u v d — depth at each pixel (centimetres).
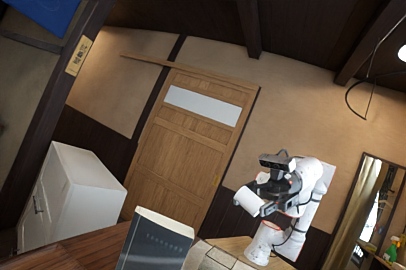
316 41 154.7
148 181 219.0
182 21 213.0
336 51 154.2
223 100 207.7
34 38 143.9
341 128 172.2
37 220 106.4
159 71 244.0
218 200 195.2
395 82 153.3
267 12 148.4
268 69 202.9
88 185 95.0
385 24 99.8
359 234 150.4
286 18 145.8
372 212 150.3
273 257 110.8
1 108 143.3
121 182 232.7
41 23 108.0
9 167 126.2
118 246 44.6
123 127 245.9
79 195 91.5
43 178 124.1
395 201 146.5
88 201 96.1
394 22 96.9
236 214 187.8
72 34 128.6
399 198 146.0
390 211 146.3
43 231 95.1
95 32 135.0
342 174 165.6
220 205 193.8
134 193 222.0
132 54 258.1
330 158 171.2
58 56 130.1
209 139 205.1
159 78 241.2
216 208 194.4
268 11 146.8
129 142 238.3
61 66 125.4
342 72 158.2
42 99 126.0
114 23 280.7
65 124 285.2
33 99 130.9
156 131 226.5
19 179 122.4
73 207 90.4
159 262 29.8
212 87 215.1
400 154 153.0
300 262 162.7
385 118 161.1
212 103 212.2
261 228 100.9
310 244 163.1
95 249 39.6
